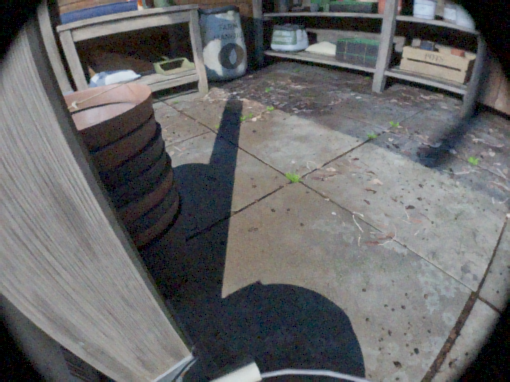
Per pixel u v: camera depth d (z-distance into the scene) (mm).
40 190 111
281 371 197
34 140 100
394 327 430
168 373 266
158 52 1875
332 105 1385
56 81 136
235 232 652
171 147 1080
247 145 1051
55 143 107
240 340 437
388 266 537
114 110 433
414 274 514
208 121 1297
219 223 684
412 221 640
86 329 168
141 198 340
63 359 271
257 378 191
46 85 95
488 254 528
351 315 458
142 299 190
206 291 521
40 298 134
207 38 1773
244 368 197
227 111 1400
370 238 606
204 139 1125
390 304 467
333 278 526
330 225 651
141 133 316
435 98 1457
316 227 648
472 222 618
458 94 1533
